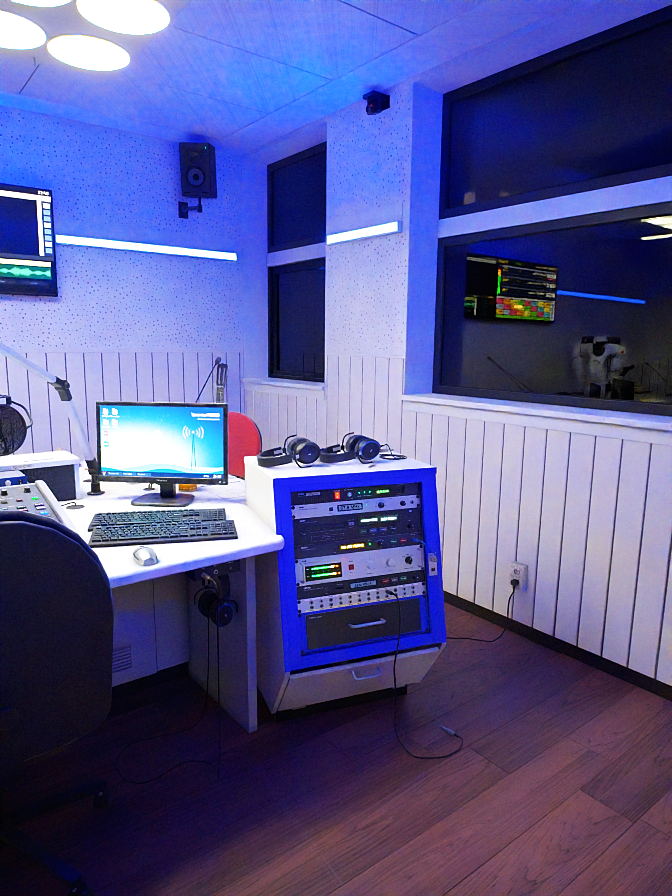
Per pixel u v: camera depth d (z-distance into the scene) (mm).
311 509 2064
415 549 2200
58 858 1510
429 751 2108
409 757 2076
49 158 3756
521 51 2780
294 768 2014
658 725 2261
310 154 4234
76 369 4037
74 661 1358
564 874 1610
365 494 2138
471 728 2238
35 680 1310
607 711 2348
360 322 3666
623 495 2490
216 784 1934
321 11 2508
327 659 2042
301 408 4233
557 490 2729
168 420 2331
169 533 1928
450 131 3282
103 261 4044
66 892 1534
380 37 2719
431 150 3291
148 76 3149
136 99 3455
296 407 4289
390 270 3423
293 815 1810
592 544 2620
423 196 3304
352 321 3722
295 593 2011
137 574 1665
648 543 2428
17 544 1223
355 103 3511
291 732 2203
